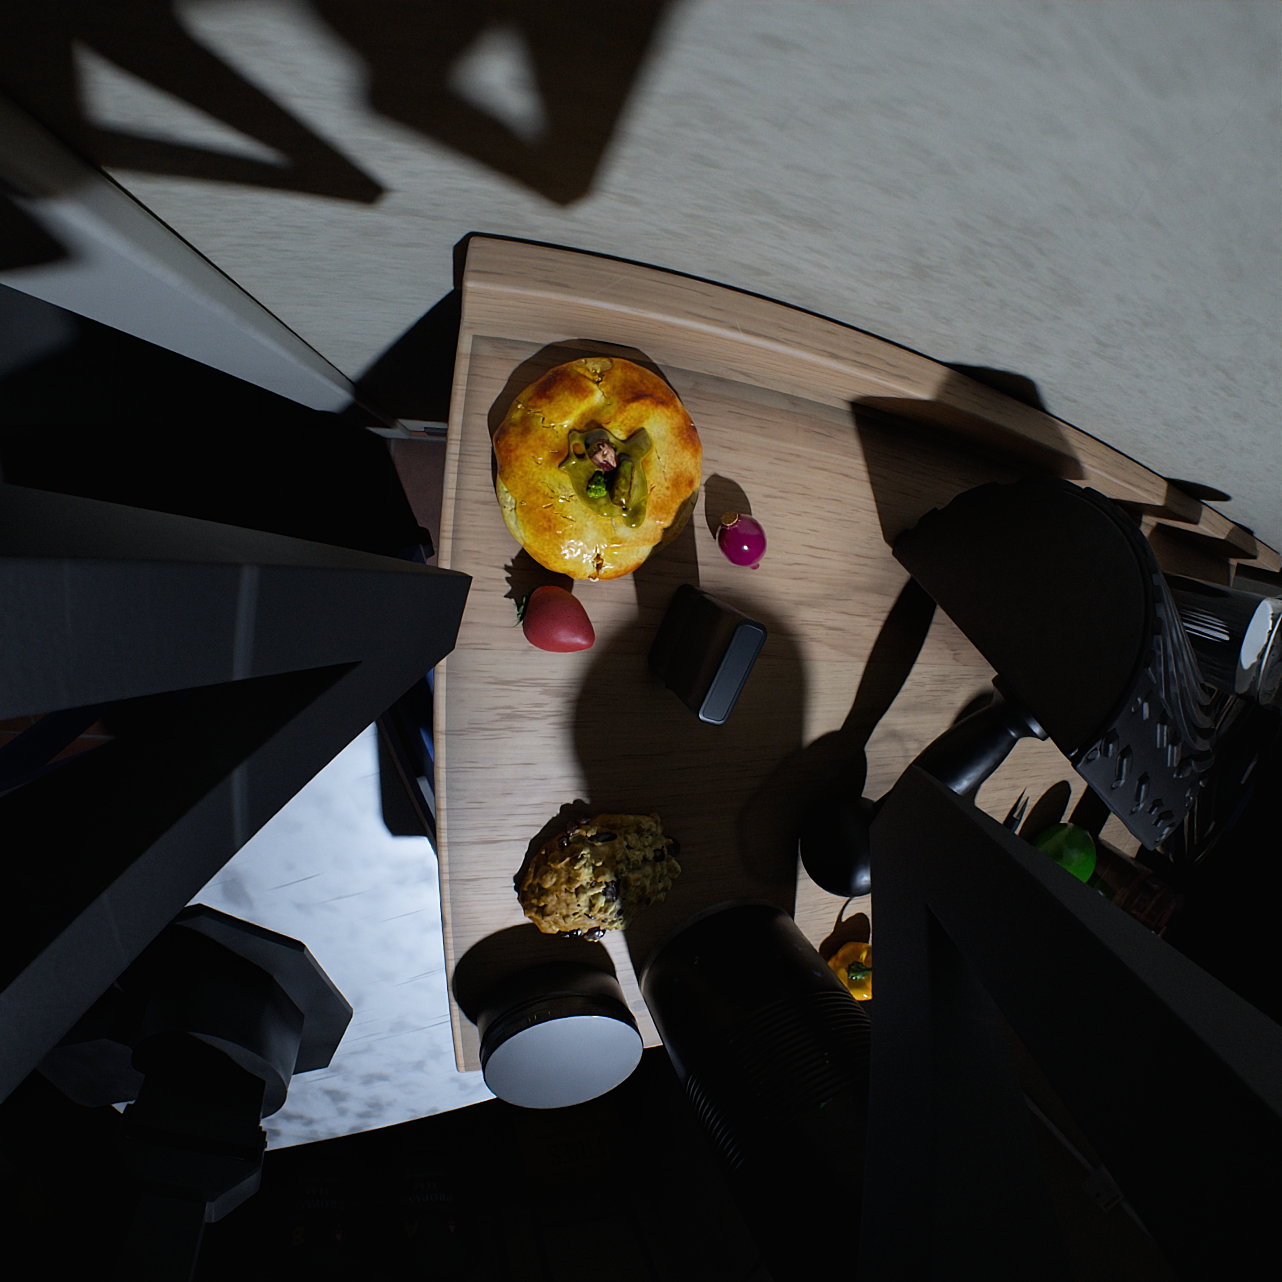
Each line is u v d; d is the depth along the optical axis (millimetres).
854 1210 148
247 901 362
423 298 202
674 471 205
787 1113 190
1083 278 102
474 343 183
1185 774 177
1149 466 261
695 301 161
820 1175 164
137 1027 324
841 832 267
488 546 209
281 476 917
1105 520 171
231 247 134
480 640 219
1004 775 361
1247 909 801
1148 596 150
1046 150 65
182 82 58
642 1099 1830
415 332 259
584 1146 1558
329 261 156
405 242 144
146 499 831
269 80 63
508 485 191
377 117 79
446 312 223
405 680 64
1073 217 81
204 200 102
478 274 140
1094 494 180
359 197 112
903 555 254
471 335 182
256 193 103
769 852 304
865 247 121
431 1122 1549
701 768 271
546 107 79
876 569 269
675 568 236
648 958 298
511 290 145
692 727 262
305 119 76
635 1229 1449
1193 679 170
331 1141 1450
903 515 265
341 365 349
